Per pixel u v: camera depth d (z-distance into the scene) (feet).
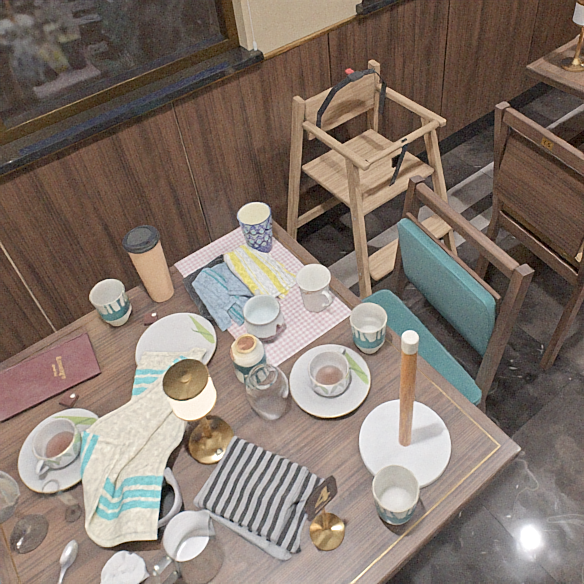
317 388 4.001
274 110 7.082
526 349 7.063
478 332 4.771
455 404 3.978
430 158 7.037
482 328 4.668
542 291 7.663
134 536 3.376
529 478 5.983
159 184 6.602
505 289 7.739
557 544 5.530
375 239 8.602
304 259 5.060
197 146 6.654
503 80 9.838
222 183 7.174
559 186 5.599
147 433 3.921
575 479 5.937
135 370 4.395
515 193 6.140
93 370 4.380
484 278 7.902
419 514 3.494
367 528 3.463
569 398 6.567
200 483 3.741
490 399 6.640
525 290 4.342
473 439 3.793
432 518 3.471
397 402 3.975
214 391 3.542
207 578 3.295
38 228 5.960
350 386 4.109
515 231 6.649
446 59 8.612
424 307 7.642
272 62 6.694
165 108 6.147
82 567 3.444
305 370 4.222
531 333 7.219
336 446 3.838
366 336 4.106
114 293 4.731
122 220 6.545
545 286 7.717
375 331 4.067
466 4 8.251
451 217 4.710
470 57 8.945
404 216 5.305
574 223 5.565
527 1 9.103
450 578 5.405
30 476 3.819
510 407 6.551
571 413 6.440
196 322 4.623
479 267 7.360
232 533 3.508
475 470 3.650
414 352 3.044
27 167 5.560
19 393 4.292
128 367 4.420
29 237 5.950
